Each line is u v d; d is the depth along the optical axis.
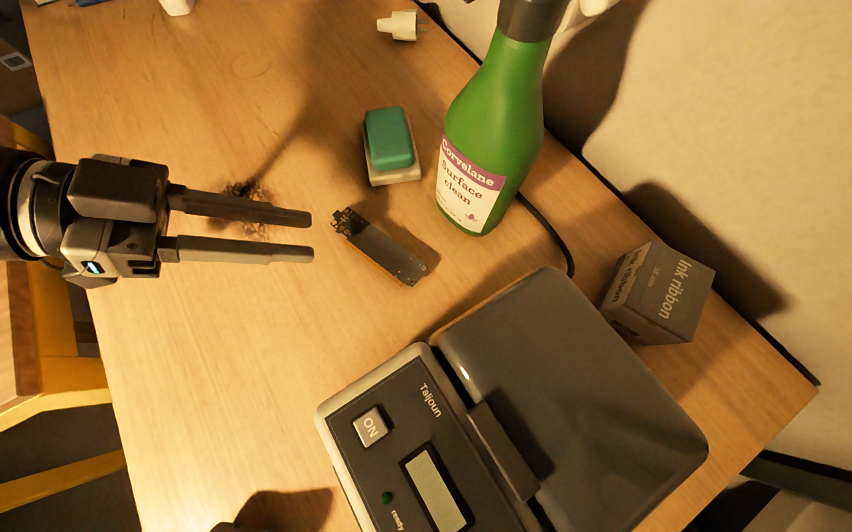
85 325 0.723
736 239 0.274
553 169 0.356
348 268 0.309
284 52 0.433
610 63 0.288
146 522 0.232
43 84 0.409
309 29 0.452
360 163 0.359
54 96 0.401
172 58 0.429
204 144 0.370
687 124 0.260
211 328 0.287
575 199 0.340
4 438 1.032
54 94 0.402
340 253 0.316
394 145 0.321
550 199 0.340
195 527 0.231
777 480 0.317
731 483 0.445
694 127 0.257
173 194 0.212
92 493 0.974
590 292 0.300
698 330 0.286
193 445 0.251
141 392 0.266
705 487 0.240
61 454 1.015
